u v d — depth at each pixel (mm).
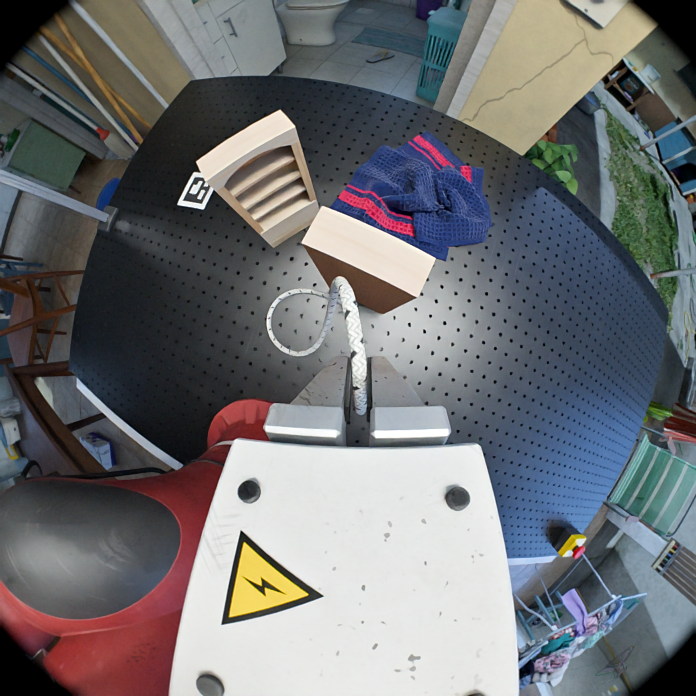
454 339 352
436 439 69
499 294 346
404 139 326
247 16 419
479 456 56
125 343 361
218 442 289
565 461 369
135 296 353
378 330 353
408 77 991
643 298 335
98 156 985
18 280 566
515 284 344
